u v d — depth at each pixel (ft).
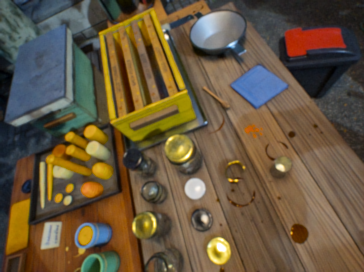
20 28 6.098
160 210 2.046
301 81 4.507
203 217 1.870
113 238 2.311
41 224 2.642
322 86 4.595
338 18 5.888
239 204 1.874
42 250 2.480
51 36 3.493
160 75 2.862
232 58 2.660
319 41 3.793
